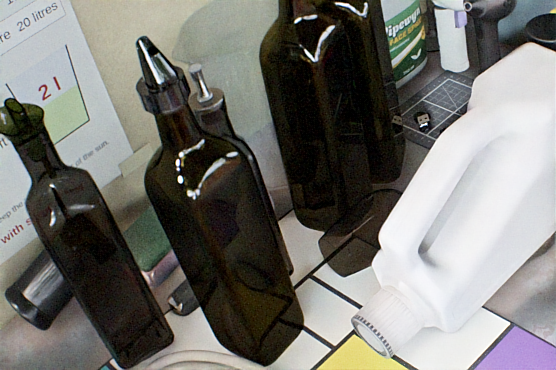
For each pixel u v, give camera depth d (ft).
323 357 2.504
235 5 3.048
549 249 2.729
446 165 2.278
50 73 2.543
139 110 2.899
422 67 3.525
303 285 2.722
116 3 2.648
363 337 2.489
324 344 2.539
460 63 3.475
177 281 2.810
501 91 2.396
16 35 2.394
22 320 2.754
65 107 2.638
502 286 2.639
